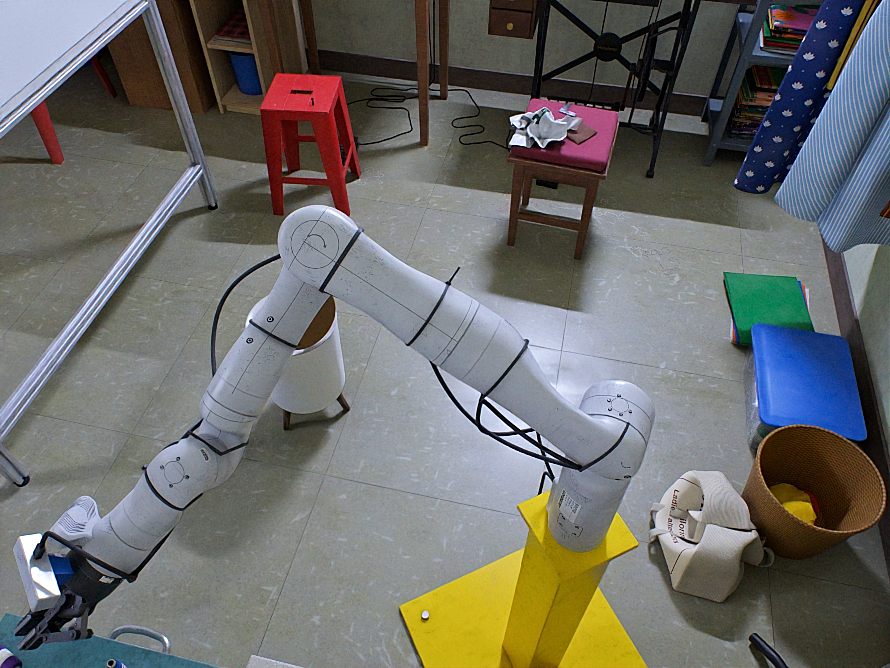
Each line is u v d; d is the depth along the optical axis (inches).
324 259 29.89
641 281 96.60
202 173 100.30
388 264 30.32
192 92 120.11
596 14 114.94
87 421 80.88
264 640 65.07
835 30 66.94
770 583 68.92
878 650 64.85
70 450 78.32
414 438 79.66
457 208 106.75
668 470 77.15
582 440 31.35
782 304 92.20
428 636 64.91
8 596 67.59
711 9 110.37
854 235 57.86
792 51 99.04
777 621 66.52
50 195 108.17
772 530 67.55
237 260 98.84
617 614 66.85
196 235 102.28
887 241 60.09
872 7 61.05
